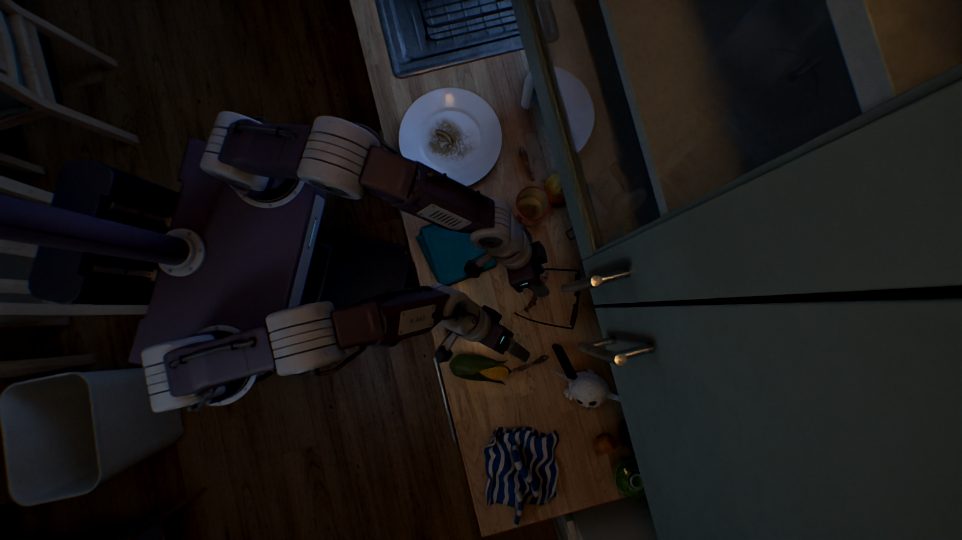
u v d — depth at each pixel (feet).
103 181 2.534
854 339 0.690
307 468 6.706
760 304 0.898
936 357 0.570
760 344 0.929
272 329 2.085
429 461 6.744
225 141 2.511
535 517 3.829
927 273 0.555
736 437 1.124
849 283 0.673
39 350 6.774
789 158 0.746
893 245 0.589
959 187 0.497
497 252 2.688
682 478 1.570
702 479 1.400
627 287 1.635
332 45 7.223
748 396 1.023
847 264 0.668
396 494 6.699
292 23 7.240
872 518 0.745
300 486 6.685
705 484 1.387
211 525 6.621
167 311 2.980
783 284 0.815
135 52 7.159
